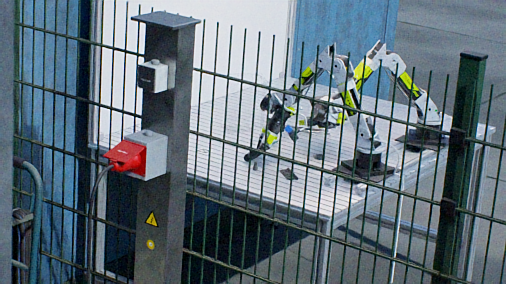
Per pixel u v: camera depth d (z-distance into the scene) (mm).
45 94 4349
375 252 3371
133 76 4630
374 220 5430
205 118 4866
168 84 3537
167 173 3616
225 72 5161
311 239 5667
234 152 4484
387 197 4307
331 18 5948
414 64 9050
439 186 6496
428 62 9140
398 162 4192
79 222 4687
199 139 4603
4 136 1464
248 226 5747
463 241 5183
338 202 4060
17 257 3854
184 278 5158
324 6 5863
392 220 5370
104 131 4560
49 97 4371
